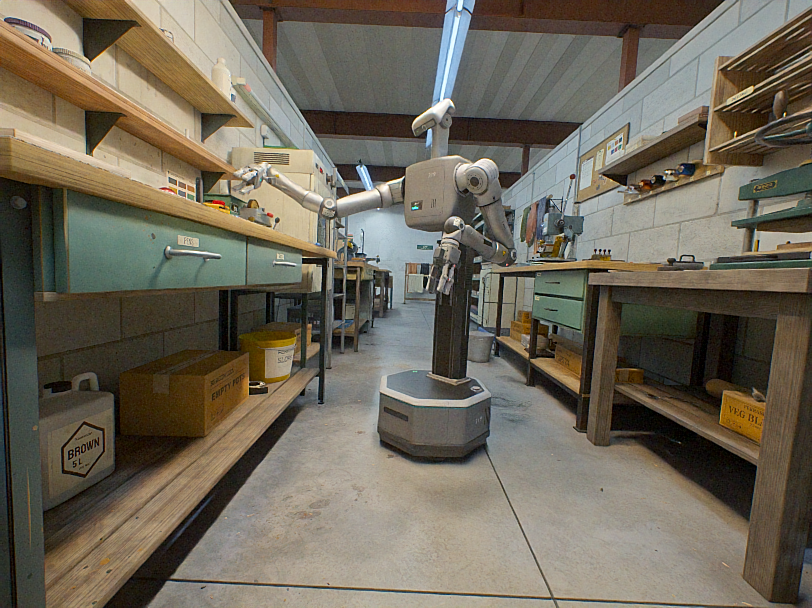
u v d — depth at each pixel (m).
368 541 0.963
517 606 0.791
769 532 0.837
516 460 1.440
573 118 4.695
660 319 1.745
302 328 2.040
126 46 1.216
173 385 1.081
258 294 2.488
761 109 1.464
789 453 0.803
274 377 1.660
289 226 1.993
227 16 1.911
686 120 1.699
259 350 1.608
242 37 2.086
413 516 1.072
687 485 1.315
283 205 1.984
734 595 0.847
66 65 0.895
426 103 4.486
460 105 4.494
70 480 0.779
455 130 4.890
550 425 1.813
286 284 1.233
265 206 1.985
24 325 0.398
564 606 0.796
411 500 1.149
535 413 1.970
